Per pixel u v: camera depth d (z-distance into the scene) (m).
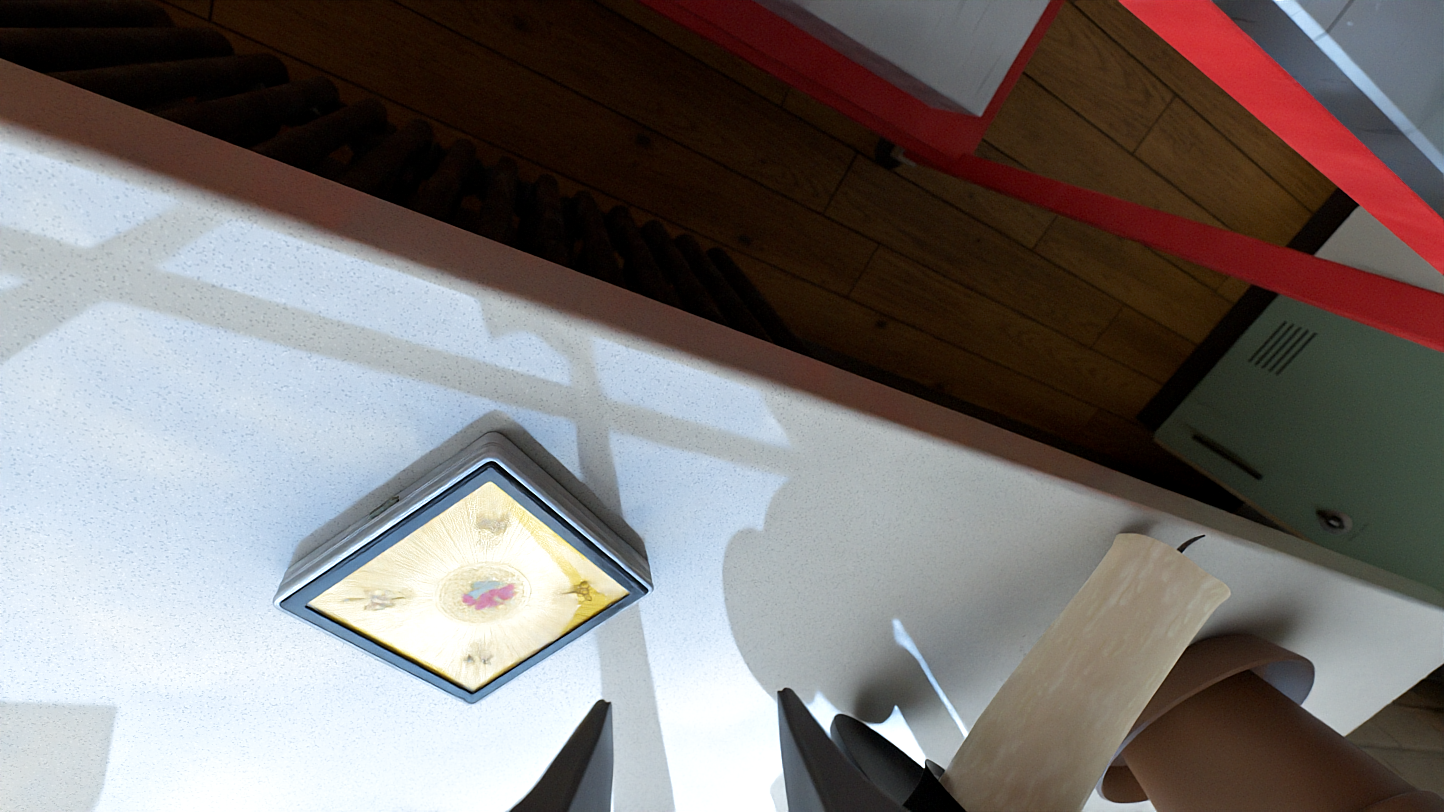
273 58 0.578
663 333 0.173
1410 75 0.137
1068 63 0.994
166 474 0.148
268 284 0.133
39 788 0.188
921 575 0.245
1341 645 0.395
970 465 0.219
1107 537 0.264
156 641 0.172
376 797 0.231
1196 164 1.157
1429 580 0.968
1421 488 1.004
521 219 0.737
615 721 0.244
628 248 0.608
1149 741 0.337
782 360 0.203
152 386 0.137
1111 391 1.421
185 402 0.141
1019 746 0.227
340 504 0.164
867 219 1.046
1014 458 0.232
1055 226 1.149
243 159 0.143
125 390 0.136
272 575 0.170
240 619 0.175
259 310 0.135
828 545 0.222
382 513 0.162
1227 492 1.653
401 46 0.768
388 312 0.142
